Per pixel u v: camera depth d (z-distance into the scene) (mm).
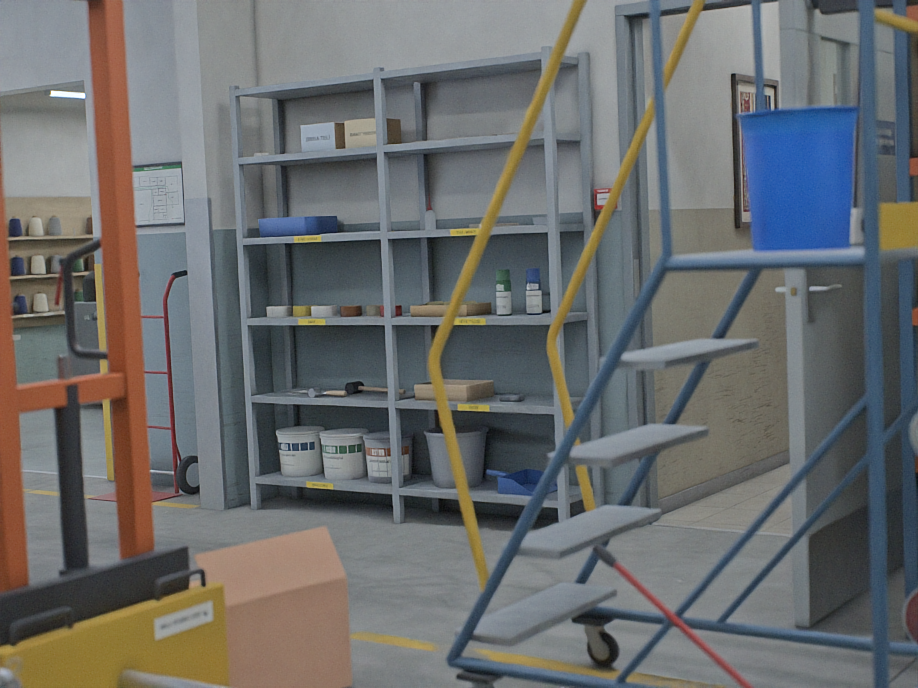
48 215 13160
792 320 4445
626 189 6071
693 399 6694
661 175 3329
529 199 6353
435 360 3733
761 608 4790
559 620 3901
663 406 6437
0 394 3320
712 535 5951
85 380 3541
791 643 4377
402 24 6655
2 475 3326
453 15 6495
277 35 7077
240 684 3866
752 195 3519
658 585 5156
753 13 3802
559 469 3556
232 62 7022
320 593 4055
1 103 12746
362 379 6957
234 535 6364
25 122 12963
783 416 7609
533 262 6368
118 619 3461
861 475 4893
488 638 3742
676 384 6545
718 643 4410
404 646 4518
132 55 7642
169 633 3599
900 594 4894
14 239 12625
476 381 6507
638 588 3405
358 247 6905
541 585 5228
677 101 6538
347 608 4127
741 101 7106
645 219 6183
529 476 6409
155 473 7805
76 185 13450
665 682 4052
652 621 4115
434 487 6441
